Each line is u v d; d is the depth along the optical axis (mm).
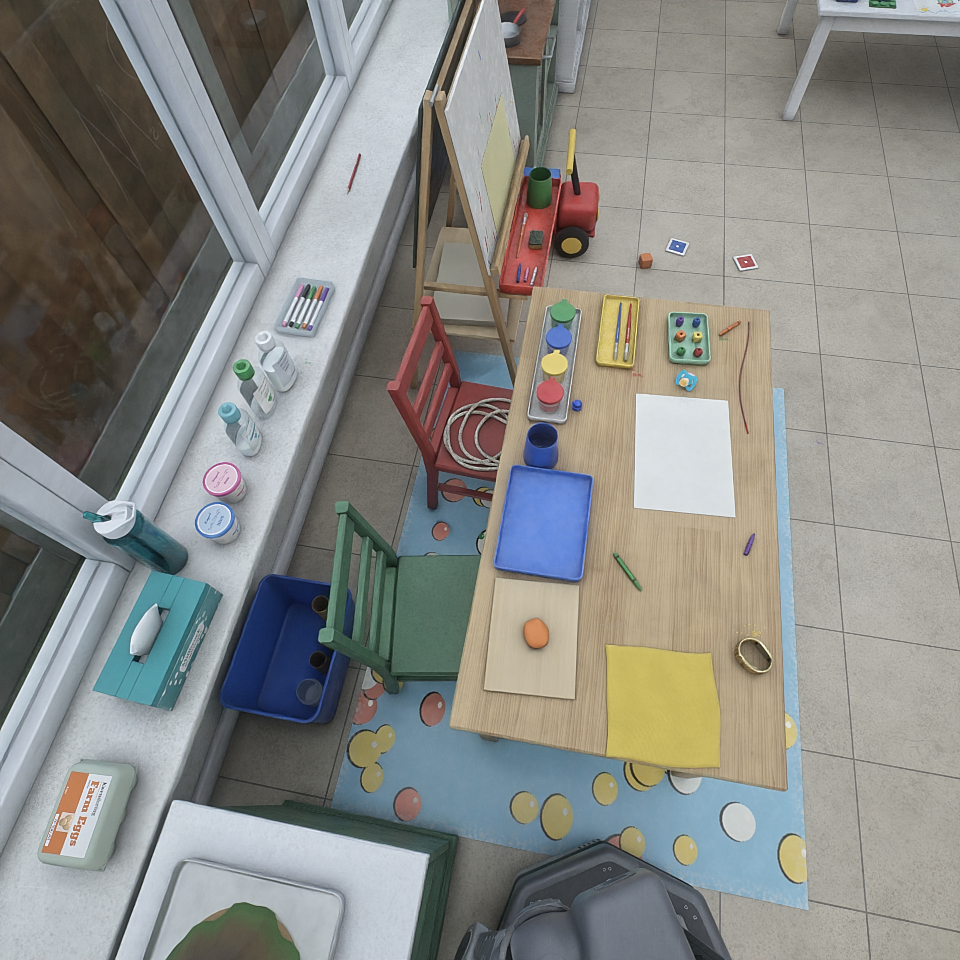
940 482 1922
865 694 1649
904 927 1417
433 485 1793
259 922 934
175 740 1103
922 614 1739
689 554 1262
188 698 1135
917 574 1792
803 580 1798
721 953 1211
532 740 1114
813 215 2481
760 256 2391
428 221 1700
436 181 1683
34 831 1045
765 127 2745
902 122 2722
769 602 1210
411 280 2410
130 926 961
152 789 1067
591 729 1118
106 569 1200
